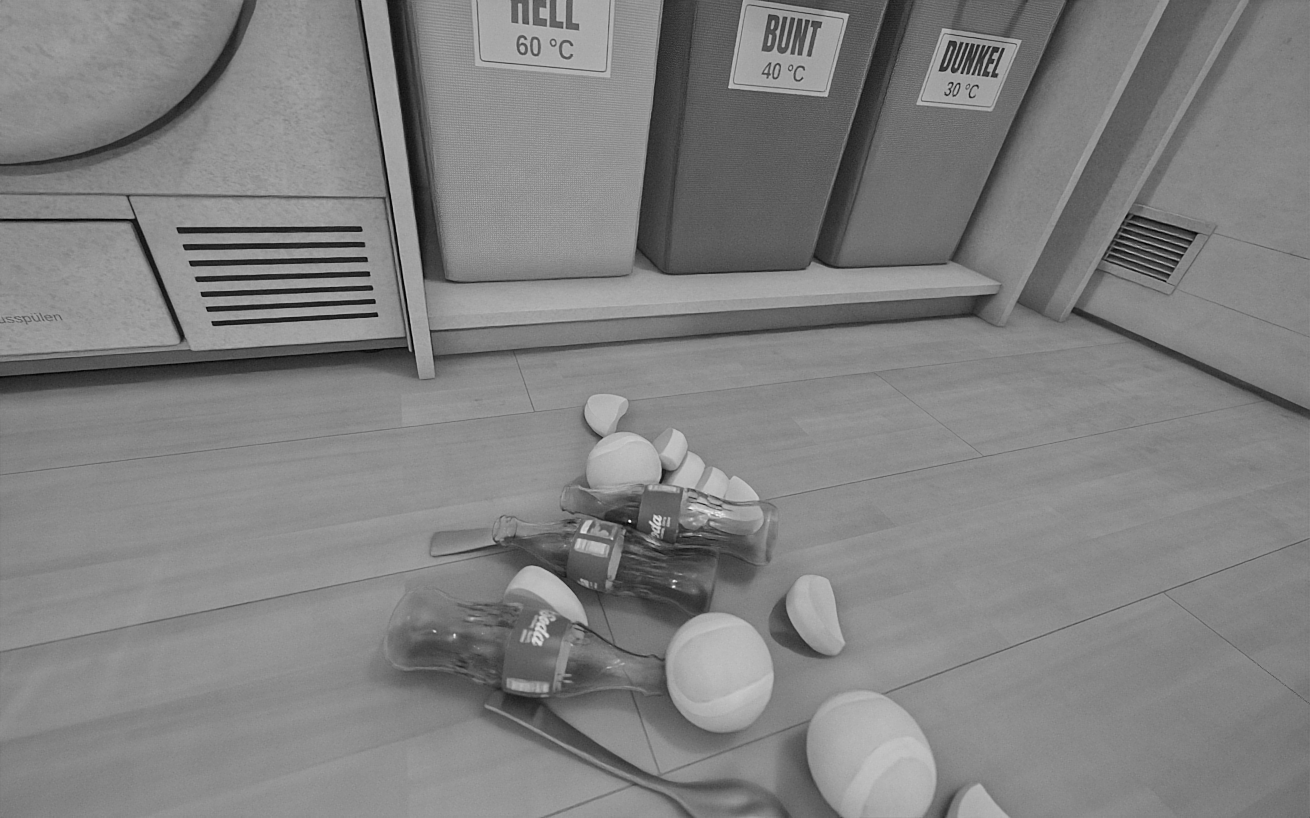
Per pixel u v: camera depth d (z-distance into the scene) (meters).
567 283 0.755
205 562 0.414
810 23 0.678
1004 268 0.933
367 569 0.423
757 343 0.813
